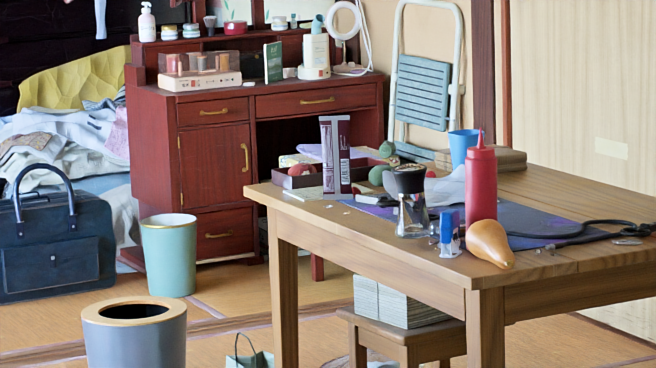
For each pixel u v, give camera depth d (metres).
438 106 5.465
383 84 5.907
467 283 2.718
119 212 6.017
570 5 4.843
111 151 6.483
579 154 4.892
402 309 3.391
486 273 2.730
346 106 5.777
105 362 4.006
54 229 5.365
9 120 6.705
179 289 5.344
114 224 5.996
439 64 5.456
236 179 5.639
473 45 5.314
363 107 5.809
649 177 4.606
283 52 5.972
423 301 2.930
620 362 4.543
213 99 5.565
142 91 5.672
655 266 2.907
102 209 5.433
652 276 2.908
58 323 5.114
